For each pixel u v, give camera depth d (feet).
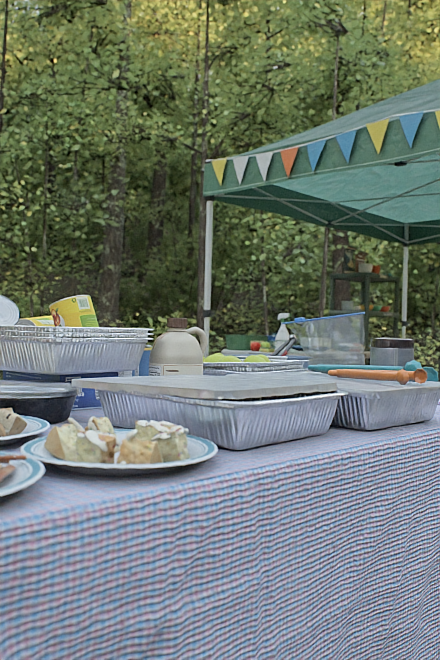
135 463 2.054
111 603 1.817
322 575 2.591
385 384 3.466
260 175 13.826
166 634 1.951
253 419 2.537
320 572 2.577
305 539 2.489
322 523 2.574
